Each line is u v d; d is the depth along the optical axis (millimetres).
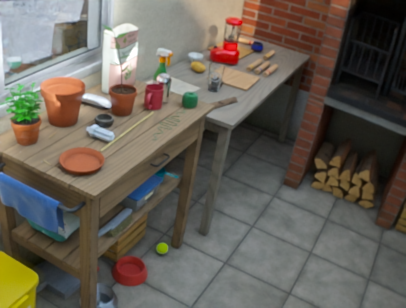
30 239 1955
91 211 1583
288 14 3185
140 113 1974
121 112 1927
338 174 3023
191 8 2689
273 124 3754
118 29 2056
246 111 2328
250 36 3470
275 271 2500
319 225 2838
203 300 2320
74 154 1678
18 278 1741
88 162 1641
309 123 2829
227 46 2796
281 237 2731
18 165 1717
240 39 3259
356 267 2539
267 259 2575
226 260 2562
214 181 2467
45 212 1589
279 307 2292
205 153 3449
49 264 2465
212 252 2605
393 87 2446
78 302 2275
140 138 1804
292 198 3056
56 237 1907
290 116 3510
